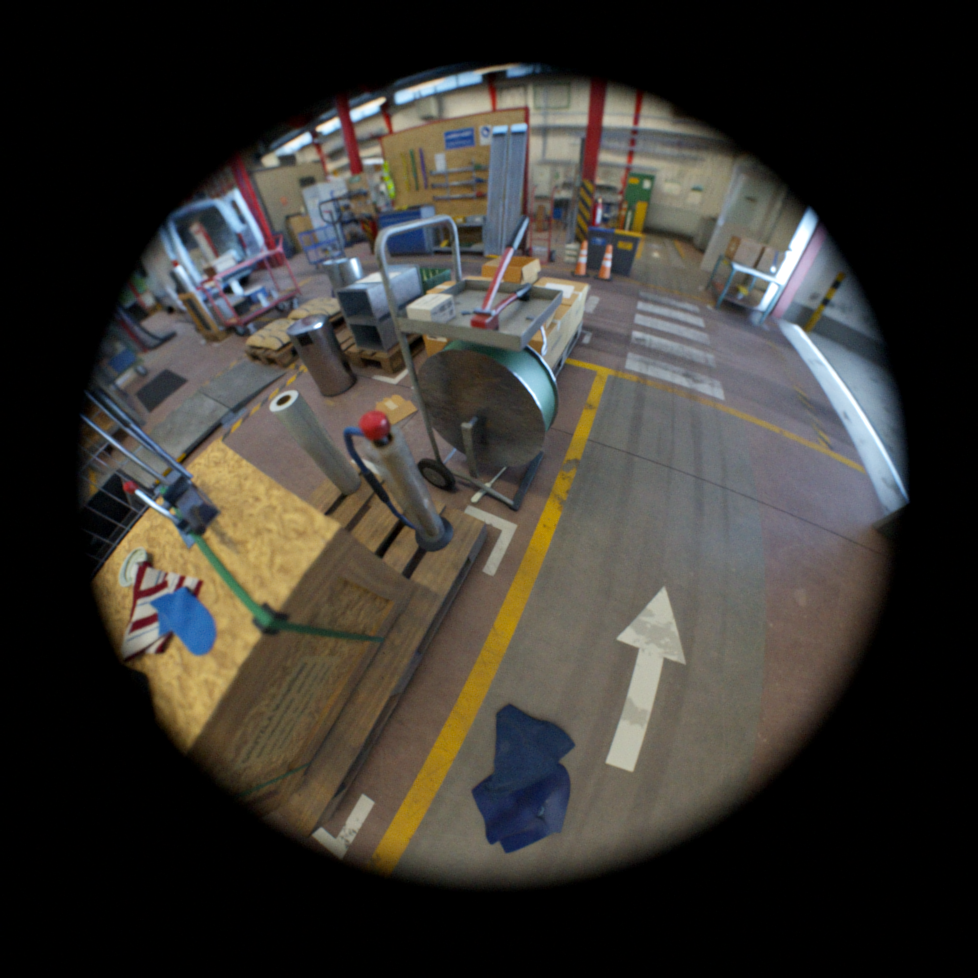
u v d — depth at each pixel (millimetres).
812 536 999
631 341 2108
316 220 6217
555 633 886
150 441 379
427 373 900
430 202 3976
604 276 3210
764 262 2218
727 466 1286
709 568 976
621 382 1740
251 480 509
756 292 3640
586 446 1399
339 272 1694
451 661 843
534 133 6042
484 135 2820
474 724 723
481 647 869
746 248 2216
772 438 1407
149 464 1424
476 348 780
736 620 840
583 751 655
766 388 1741
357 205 4377
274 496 481
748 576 935
